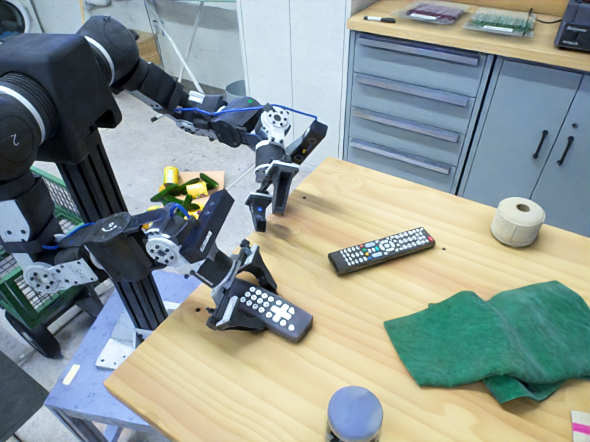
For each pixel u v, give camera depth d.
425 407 0.573
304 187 0.952
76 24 3.545
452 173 1.943
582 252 0.781
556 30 1.600
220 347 0.651
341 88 2.009
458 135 1.804
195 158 2.618
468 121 1.759
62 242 0.634
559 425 0.548
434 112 1.817
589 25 1.354
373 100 1.942
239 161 2.580
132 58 0.748
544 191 1.767
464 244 0.805
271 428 0.558
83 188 0.742
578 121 1.541
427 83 1.758
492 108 1.684
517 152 1.733
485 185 1.899
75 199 0.765
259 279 0.718
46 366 1.572
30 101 0.558
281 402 0.584
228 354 0.642
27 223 0.579
